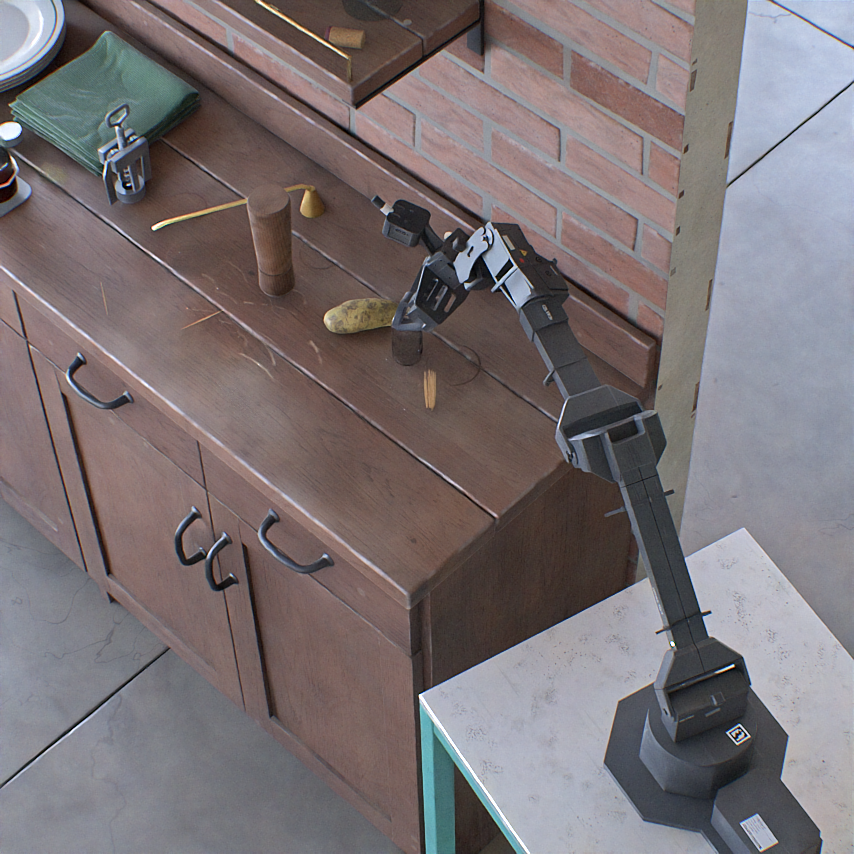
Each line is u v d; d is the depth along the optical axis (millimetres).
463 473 2530
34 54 2963
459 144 2628
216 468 2687
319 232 2787
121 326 2688
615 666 2431
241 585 2888
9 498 3476
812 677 2416
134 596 3305
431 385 2558
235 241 2779
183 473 2787
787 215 4038
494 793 2329
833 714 2384
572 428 2294
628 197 2431
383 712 2808
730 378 3782
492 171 2608
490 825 3157
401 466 2539
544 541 2668
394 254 2759
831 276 3937
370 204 2818
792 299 3900
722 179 2425
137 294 2722
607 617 2474
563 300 2412
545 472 2530
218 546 2802
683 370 2669
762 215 4039
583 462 2245
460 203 2712
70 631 3458
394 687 2699
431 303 2472
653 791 2316
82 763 3299
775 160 4135
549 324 2358
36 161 2884
